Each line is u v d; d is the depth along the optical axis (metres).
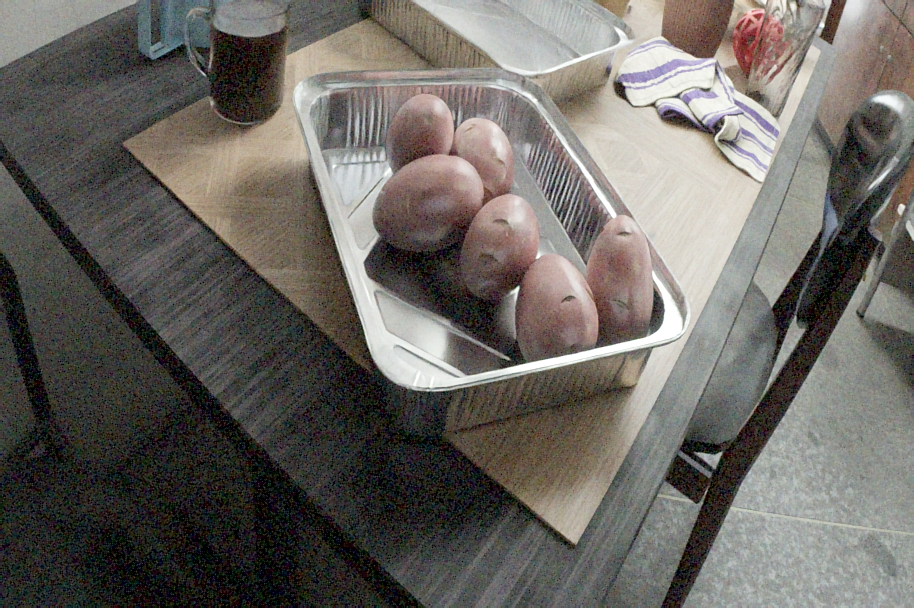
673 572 1.334
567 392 0.512
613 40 0.881
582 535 0.456
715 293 0.656
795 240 2.247
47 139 0.601
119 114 0.647
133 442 1.231
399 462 0.465
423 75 0.679
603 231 0.541
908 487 1.605
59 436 0.781
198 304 0.514
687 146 0.829
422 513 0.444
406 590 0.408
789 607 1.318
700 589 1.317
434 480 0.462
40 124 0.614
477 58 0.759
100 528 0.676
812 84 1.116
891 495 1.575
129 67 0.705
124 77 0.691
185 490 1.231
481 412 0.484
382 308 0.548
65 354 1.000
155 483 1.223
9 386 0.913
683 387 0.565
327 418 0.475
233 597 1.124
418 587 0.410
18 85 0.650
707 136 0.861
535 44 0.913
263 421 0.462
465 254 0.548
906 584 1.397
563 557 0.443
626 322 0.517
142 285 0.513
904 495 1.583
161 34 0.732
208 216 0.574
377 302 0.551
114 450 1.190
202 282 0.529
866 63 2.458
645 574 1.320
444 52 0.793
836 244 0.709
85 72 0.686
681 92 0.889
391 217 0.564
